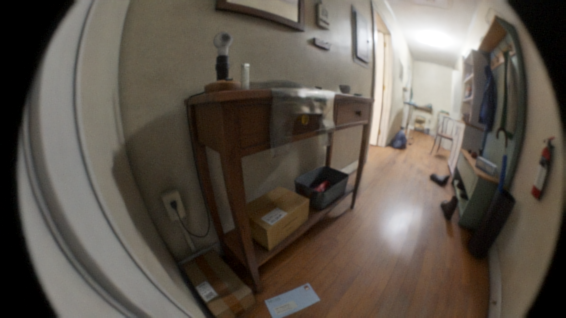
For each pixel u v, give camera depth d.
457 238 0.811
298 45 0.788
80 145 0.065
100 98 0.152
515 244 0.269
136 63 0.319
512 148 0.493
